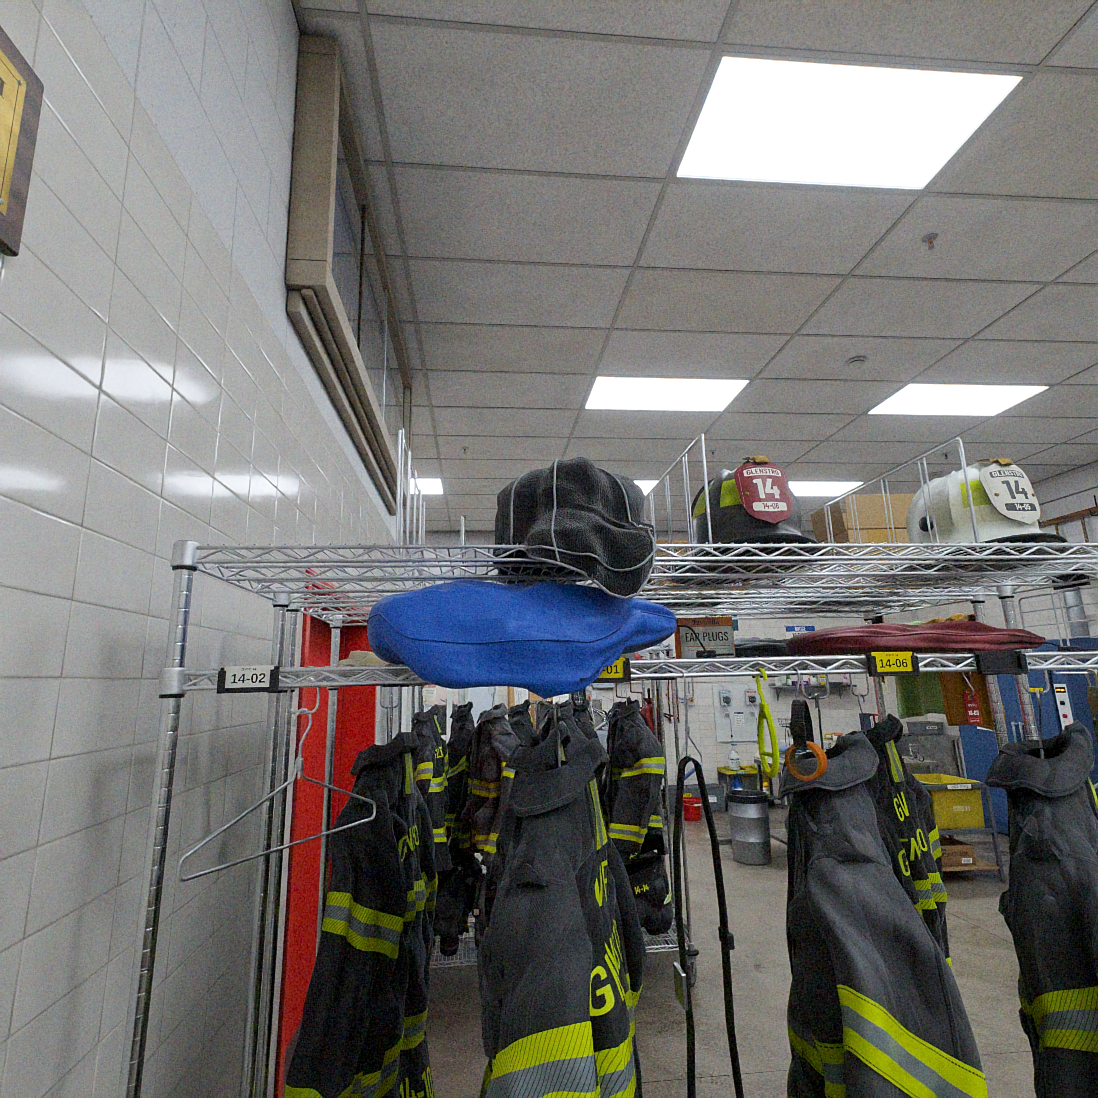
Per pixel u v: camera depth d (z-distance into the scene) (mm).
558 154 2705
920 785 1897
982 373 4800
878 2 2145
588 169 2788
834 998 913
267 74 1834
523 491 1105
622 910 1205
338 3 2098
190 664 1317
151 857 884
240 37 1627
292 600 1467
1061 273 3624
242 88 1635
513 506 1104
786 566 1314
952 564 1352
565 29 2196
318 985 1356
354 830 1503
